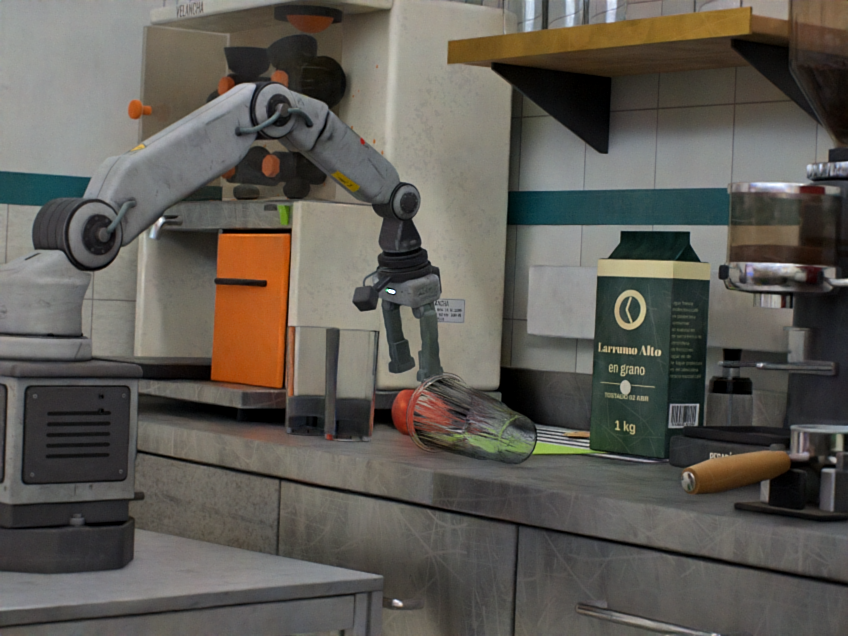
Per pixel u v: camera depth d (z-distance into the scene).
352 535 2.352
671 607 1.920
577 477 2.153
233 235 2.903
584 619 2.020
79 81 3.179
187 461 2.667
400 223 2.567
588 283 2.844
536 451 2.454
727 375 2.536
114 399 2.157
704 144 2.742
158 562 2.226
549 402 2.968
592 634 2.010
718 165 2.720
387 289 2.603
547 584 2.068
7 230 3.113
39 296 2.155
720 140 2.718
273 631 2.101
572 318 2.869
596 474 2.199
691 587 1.899
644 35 2.479
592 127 2.877
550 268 2.911
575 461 2.360
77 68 3.176
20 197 3.121
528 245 3.039
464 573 2.179
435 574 2.221
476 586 2.162
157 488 2.727
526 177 3.047
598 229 2.913
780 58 2.446
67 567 2.110
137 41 3.236
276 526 2.485
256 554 2.331
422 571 2.240
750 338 2.587
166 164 2.291
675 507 1.884
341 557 2.369
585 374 2.906
